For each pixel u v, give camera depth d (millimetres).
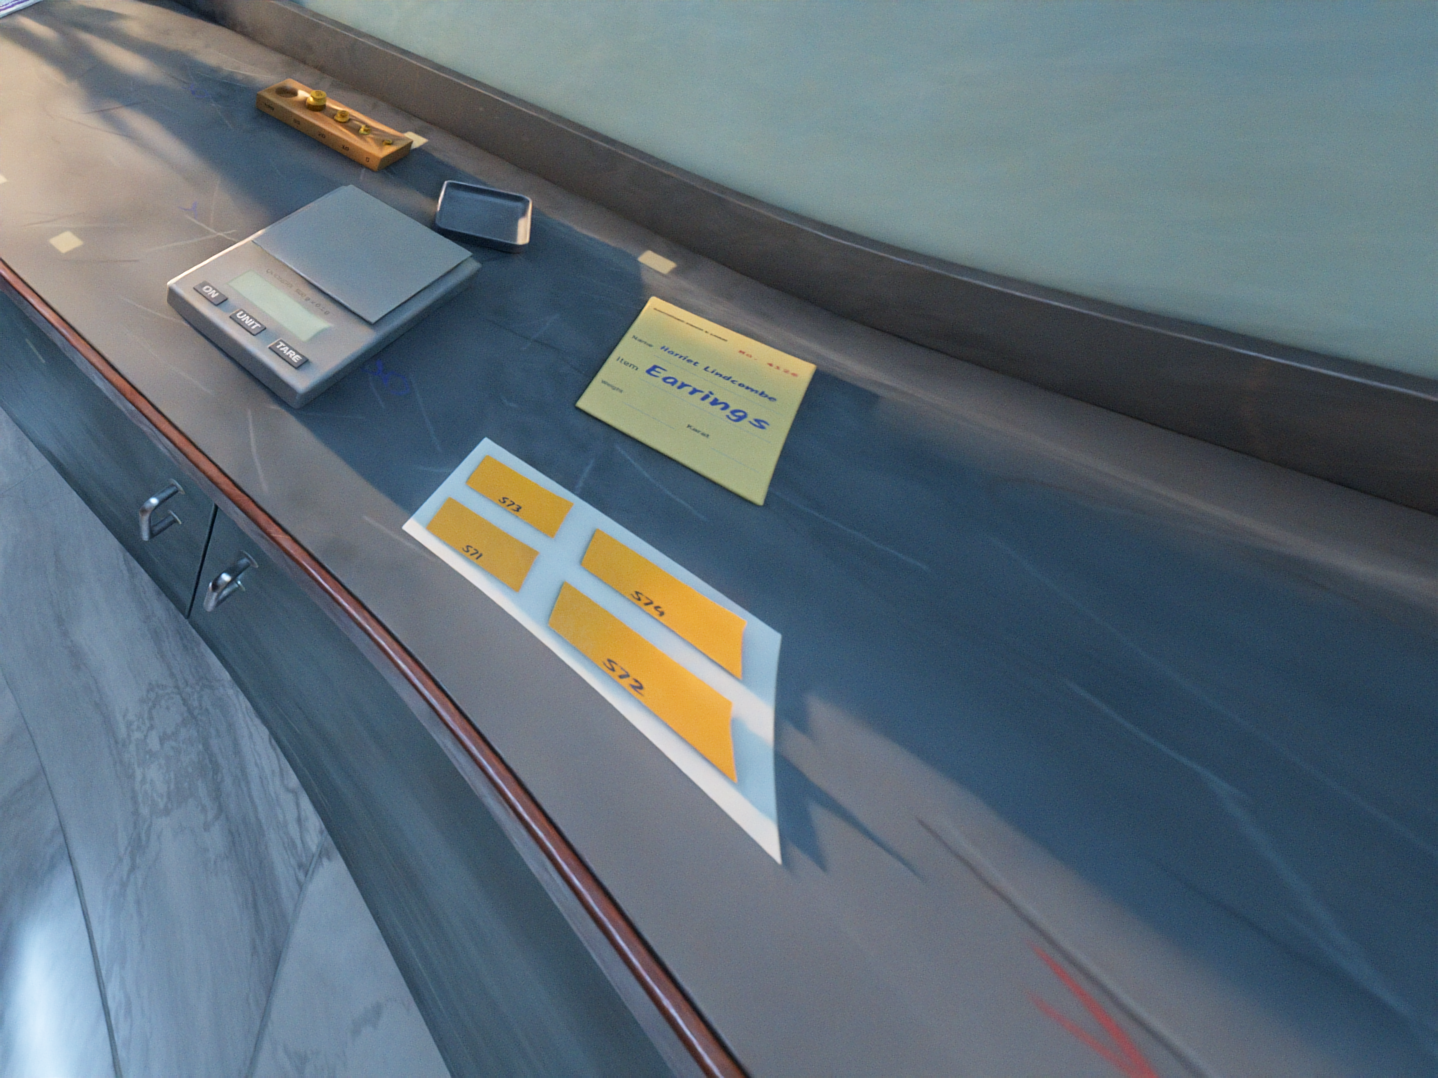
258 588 595
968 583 422
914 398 493
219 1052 912
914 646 400
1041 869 365
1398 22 399
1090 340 480
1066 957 355
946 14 436
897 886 354
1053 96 437
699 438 457
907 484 452
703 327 522
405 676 366
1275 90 416
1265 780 396
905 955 346
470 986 647
